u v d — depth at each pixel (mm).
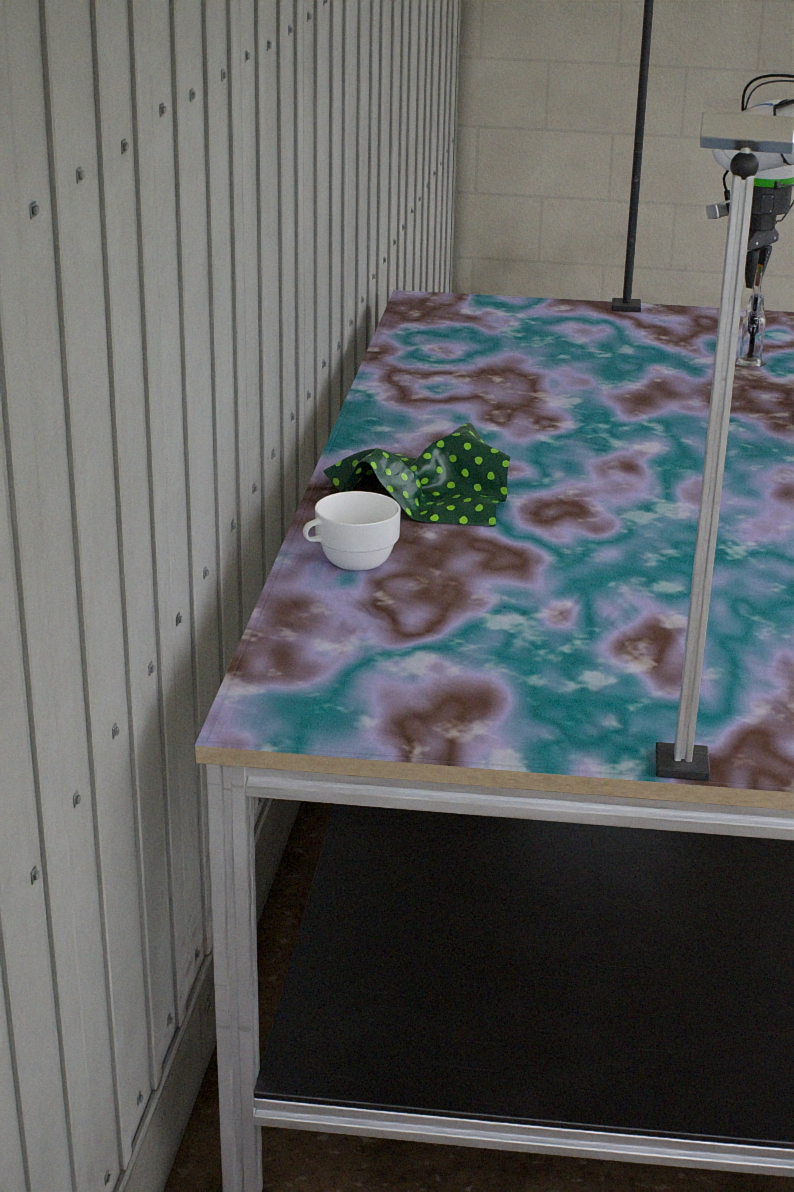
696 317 3561
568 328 3474
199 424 2287
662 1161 2206
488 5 4977
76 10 1657
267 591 2371
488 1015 2383
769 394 3140
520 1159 2458
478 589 2388
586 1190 2406
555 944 2529
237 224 2377
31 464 1641
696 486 2738
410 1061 2296
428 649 2227
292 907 2989
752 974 2472
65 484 1748
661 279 5254
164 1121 2362
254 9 2401
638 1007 2403
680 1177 2430
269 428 2747
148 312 1972
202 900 2528
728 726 2064
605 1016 2385
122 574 1970
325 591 2374
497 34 5009
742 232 1700
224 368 2404
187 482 2238
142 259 1940
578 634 2272
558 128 5102
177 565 2231
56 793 1799
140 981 2208
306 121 2842
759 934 2557
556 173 5160
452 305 3603
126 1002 2146
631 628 2290
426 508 2625
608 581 2419
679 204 5147
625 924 2574
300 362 2923
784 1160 2195
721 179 5097
